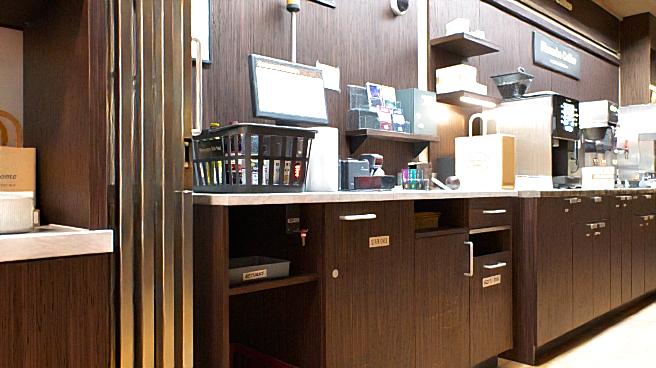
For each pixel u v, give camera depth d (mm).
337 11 2545
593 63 4982
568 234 2902
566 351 2869
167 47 1331
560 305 2820
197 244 1518
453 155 3253
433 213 2206
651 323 3446
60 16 1328
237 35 2134
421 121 2807
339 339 1738
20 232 1125
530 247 2639
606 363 2672
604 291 3307
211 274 1464
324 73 2478
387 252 1917
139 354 1296
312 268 1737
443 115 3176
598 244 3235
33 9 1418
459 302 2260
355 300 1794
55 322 1133
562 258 2842
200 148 1652
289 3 2260
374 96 2689
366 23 2694
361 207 1817
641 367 2610
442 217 2409
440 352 2156
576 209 2986
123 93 1251
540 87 4148
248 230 2000
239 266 1752
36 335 1107
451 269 2217
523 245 2665
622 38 5588
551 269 2739
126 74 1256
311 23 2423
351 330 1779
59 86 1335
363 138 2547
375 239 1869
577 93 4694
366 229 1835
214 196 1442
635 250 3770
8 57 1549
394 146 2852
